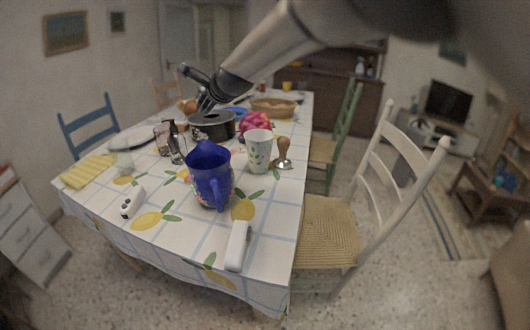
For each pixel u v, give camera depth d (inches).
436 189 62.17
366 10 2.86
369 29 3.91
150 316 27.48
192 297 32.90
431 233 44.55
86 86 49.66
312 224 29.82
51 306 19.27
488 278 25.15
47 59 29.40
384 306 29.73
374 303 30.82
